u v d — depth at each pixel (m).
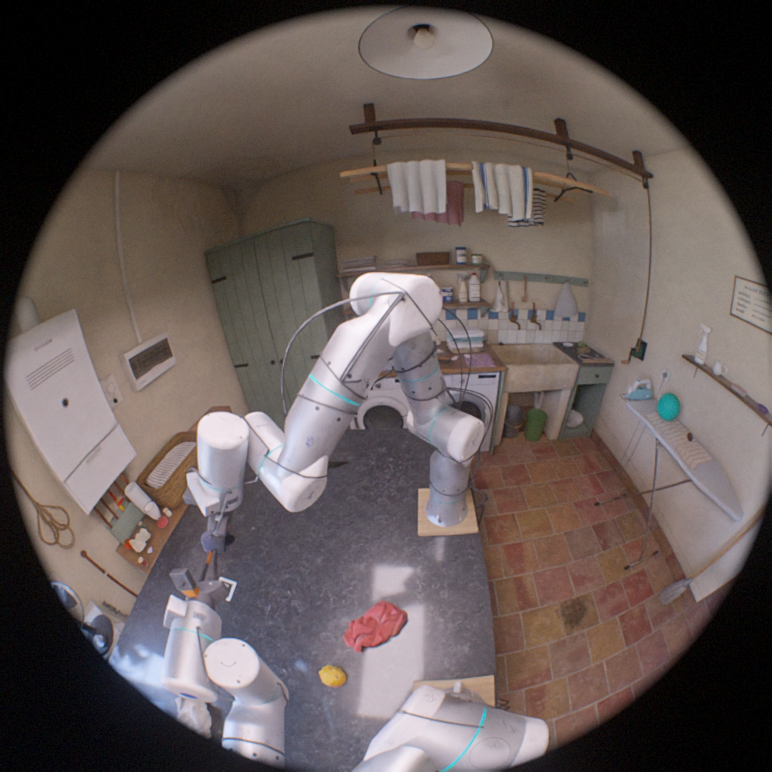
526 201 0.931
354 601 0.614
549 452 2.176
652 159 0.604
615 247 1.459
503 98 0.664
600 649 0.625
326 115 0.874
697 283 0.712
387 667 0.424
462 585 0.631
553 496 1.741
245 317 1.759
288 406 2.148
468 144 1.377
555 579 1.158
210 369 1.694
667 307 1.054
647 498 1.286
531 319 2.205
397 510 0.920
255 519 0.891
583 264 1.873
